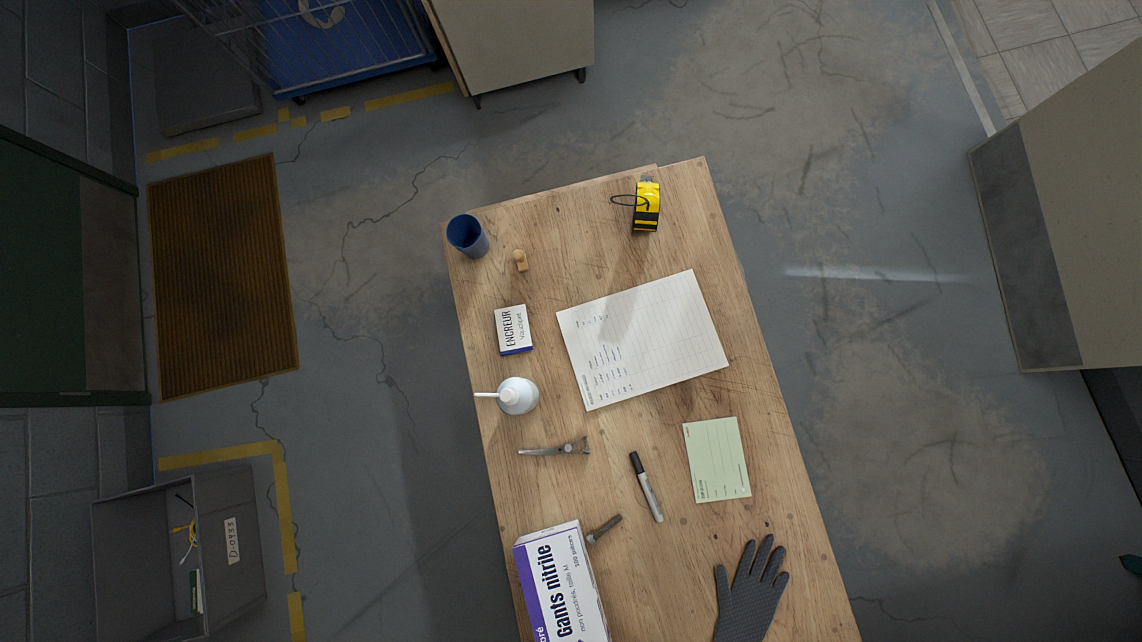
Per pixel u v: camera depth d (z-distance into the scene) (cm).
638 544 88.3
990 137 179.3
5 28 172.9
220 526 163.8
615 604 86.6
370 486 181.1
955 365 176.3
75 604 150.9
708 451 90.2
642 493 89.9
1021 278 170.5
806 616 84.4
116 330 186.2
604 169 199.6
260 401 190.0
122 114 213.5
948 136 193.1
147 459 185.8
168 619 173.2
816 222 189.7
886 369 177.5
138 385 189.6
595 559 88.3
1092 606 159.2
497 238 101.3
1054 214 156.9
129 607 161.4
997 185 177.6
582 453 92.0
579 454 92.0
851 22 205.4
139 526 171.7
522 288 98.9
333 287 197.2
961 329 178.6
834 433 174.4
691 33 209.2
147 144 215.7
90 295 179.5
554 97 207.4
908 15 204.4
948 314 179.9
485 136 205.9
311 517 180.3
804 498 88.0
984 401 173.3
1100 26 198.0
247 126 214.2
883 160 192.9
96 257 185.4
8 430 145.0
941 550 165.1
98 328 179.4
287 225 203.8
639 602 86.4
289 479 183.5
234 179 209.4
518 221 101.8
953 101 195.8
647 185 95.1
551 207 101.9
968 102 195.3
